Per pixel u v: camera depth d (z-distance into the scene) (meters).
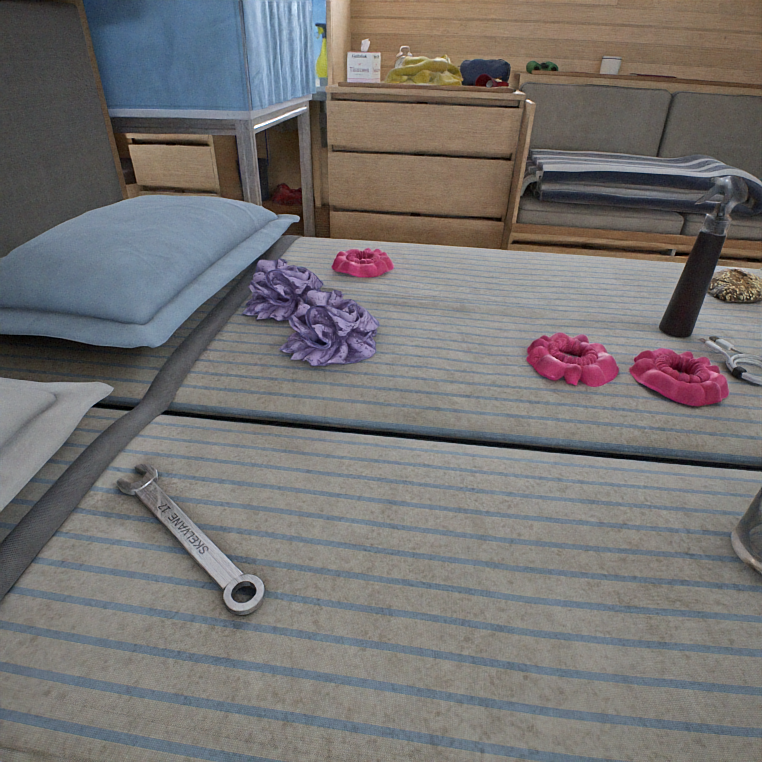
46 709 0.308
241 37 1.147
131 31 1.162
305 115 1.880
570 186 1.929
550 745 0.307
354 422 0.592
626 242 1.952
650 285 0.934
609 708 0.327
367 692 0.327
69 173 1.025
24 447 0.441
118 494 0.466
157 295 0.671
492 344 0.734
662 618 0.379
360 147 2.098
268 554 0.415
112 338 0.618
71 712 0.308
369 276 0.926
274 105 1.439
